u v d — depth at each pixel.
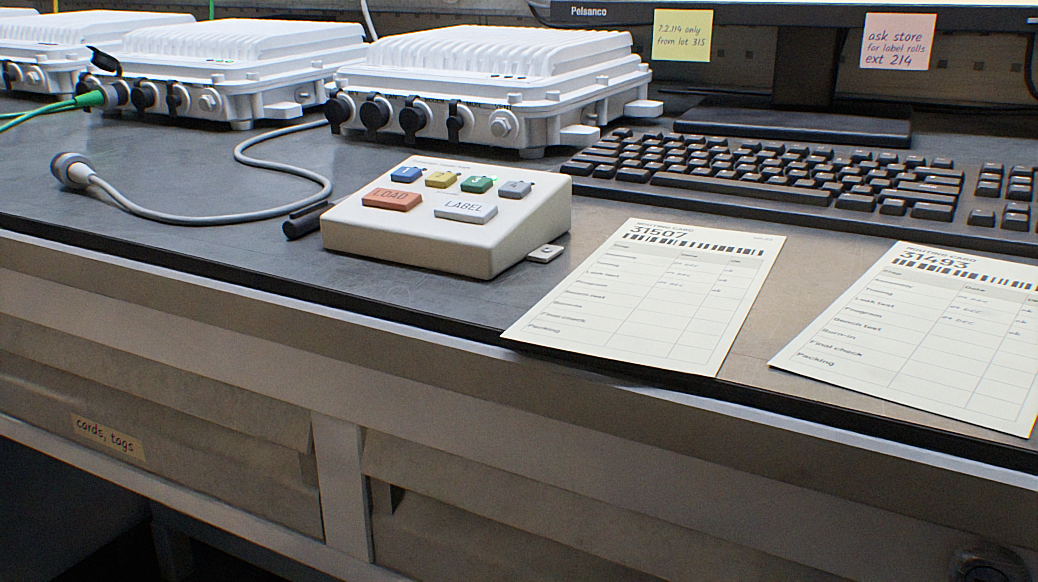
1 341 0.699
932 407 0.354
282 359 0.535
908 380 0.376
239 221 0.602
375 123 0.808
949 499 0.337
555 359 0.419
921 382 0.374
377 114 0.803
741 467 0.379
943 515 0.341
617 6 0.907
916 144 0.800
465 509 0.494
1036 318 0.434
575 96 0.778
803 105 0.912
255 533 0.614
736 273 0.498
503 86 0.754
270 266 0.519
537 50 0.802
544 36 0.886
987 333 0.418
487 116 0.759
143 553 1.576
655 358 0.398
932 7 0.792
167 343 0.589
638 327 0.430
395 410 0.500
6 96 1.131
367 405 0.510
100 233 0.576
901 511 0.349
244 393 0.573
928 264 0.506
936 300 0.457
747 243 0.546
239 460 0.601
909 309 0.446
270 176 0.723
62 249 0.587
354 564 0.569
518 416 0.455
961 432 0.337
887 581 0.380
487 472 0.486
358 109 0.833
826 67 0.889
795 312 0.447
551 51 0.782
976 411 0.350
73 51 1.075
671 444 0.393
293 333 0.497
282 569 1.324
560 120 0.782
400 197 0.542
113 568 1.496
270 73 0.916
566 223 0.566
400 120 0.789
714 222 0.590
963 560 0.354
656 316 0.443
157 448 0.644
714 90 1.075
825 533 0.387
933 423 0.343
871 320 0.434
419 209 0.536
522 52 0.804
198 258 0.531
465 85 0.773
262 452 0.597
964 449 0.336
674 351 0.405
